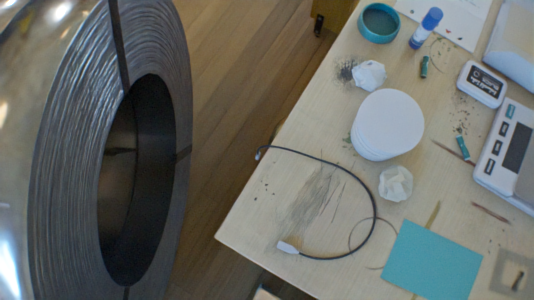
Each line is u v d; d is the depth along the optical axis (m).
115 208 1.082
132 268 0.919
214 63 1.442
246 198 0.568
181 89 1.083
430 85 0.621
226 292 1.234
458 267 0.545
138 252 0.989
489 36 0.651
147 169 1.118
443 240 0.555
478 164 0.574
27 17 0.498
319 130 0.597
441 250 0.551
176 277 1.242
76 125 0.519
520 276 0.543
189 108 1.207
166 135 1.091
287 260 0.546
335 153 0.588
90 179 0.580
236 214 0.561
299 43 1.471
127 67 0.678
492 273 0.544
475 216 0.567
